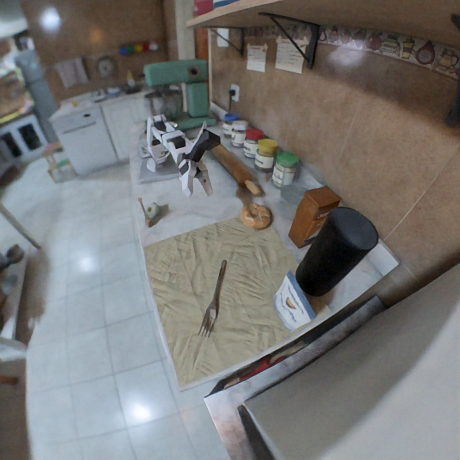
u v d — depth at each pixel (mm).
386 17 172
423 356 104
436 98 233
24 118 2182
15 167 2570
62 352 965
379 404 89
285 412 171
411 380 93
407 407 82
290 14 308
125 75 2003
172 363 334
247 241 534
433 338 113
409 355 121
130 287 1326
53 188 2113
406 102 289
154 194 658
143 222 572
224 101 1075
